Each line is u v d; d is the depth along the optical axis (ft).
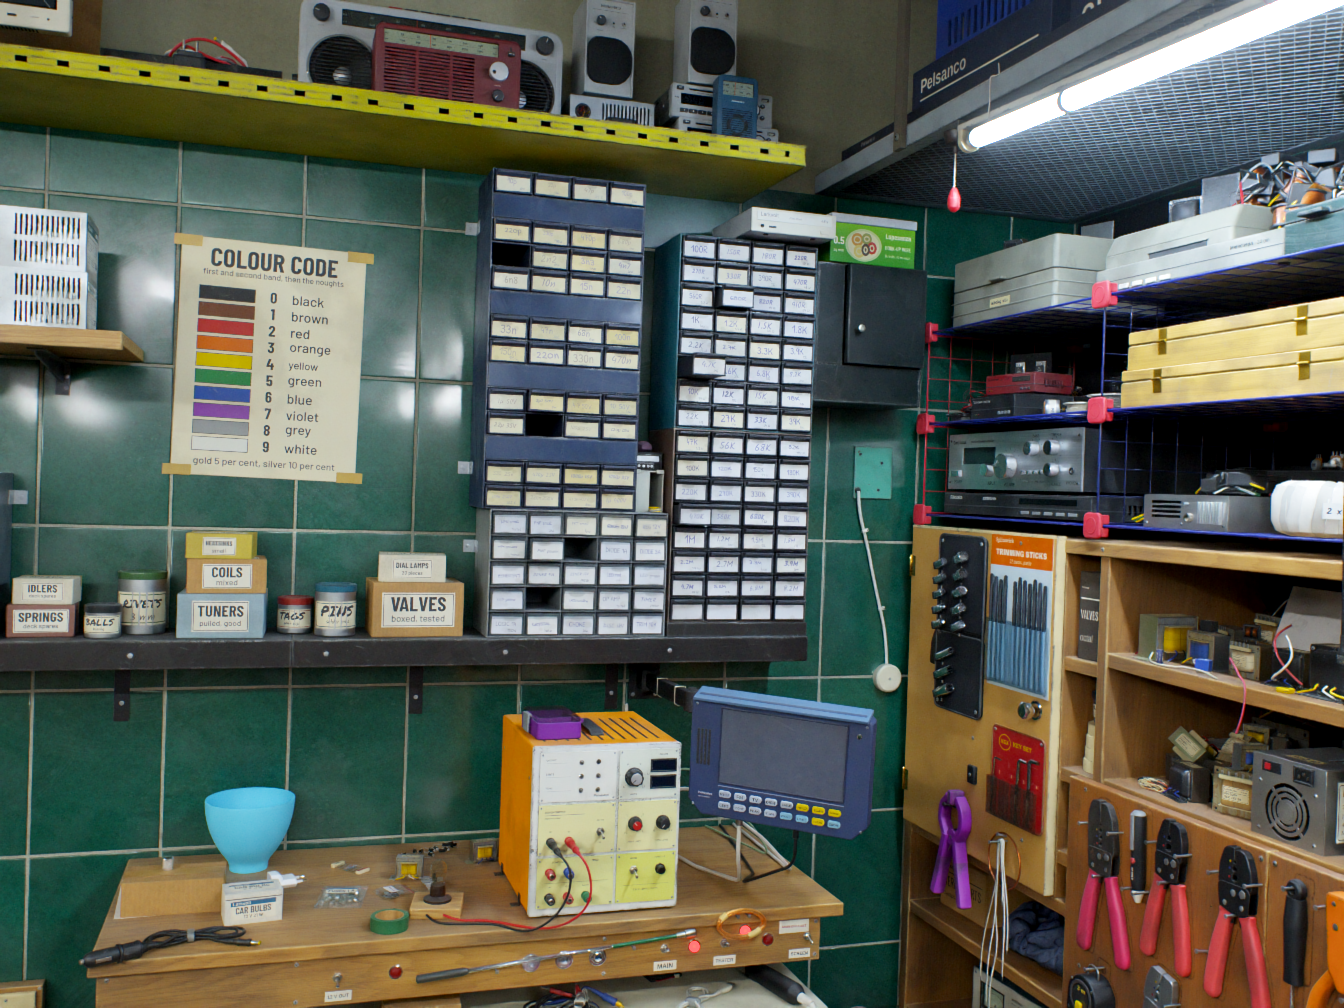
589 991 6.314
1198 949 5.376
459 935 5.697
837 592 7.903
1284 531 5.141
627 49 6.901
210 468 6.717
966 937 7.312
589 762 5.968
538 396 6.701
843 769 5.856
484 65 6.379
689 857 6.987
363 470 6.976
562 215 6.775
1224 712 6.364
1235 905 5.111
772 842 7.799
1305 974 4.819
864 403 7.414
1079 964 6.155
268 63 6.788
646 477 7.071
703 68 6.925
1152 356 5.993
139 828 6.651
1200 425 7.082
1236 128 6.144
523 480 6.744
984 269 7.425
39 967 6.513
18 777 6.464
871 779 5.850
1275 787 5.183
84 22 6.436
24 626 6.102
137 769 6.642
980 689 7.047
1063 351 8.390
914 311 7.445
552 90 6.773
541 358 6.742
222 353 6.724
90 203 6.515
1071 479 6.558
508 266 6.694
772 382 7.173
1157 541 6.615
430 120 6.098
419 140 6.463
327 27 6.409
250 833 6.339
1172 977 5.526
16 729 6.457
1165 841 5.529
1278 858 4.965
